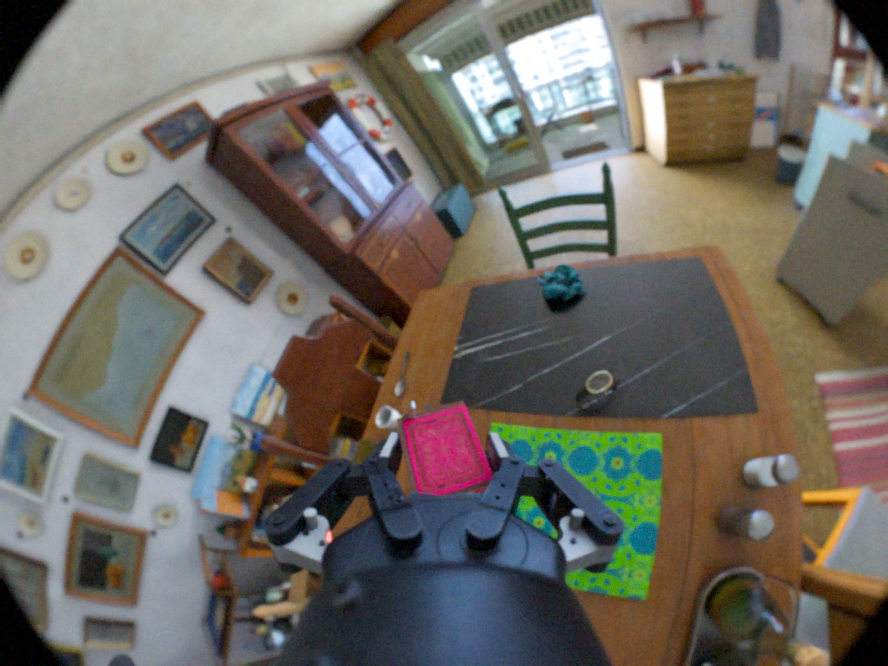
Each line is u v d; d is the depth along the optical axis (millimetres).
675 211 1158
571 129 2906
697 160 1196
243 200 978
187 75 423
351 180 1297
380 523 68
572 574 204
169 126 497
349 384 621
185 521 579
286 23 597
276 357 1189
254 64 762
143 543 352
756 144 839
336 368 591
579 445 304
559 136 2921
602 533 57
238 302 1006
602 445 286
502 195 668
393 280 1516
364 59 1432
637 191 1448
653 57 880
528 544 58
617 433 282
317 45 1027
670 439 235
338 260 1357
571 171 2103
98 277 374
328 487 85
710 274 298
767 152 764
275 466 1050
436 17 1105
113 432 401
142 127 381
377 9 941
